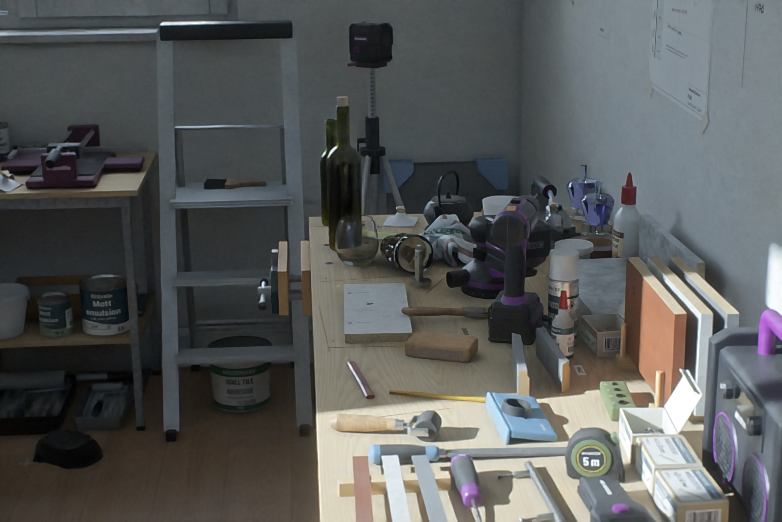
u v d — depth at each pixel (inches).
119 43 170.91
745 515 66.26
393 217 125.04
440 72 174.85
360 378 84.35
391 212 175.53
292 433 160.79
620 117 121.83
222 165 176.30
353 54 152.23
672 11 103.69
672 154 105.04
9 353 180.81
